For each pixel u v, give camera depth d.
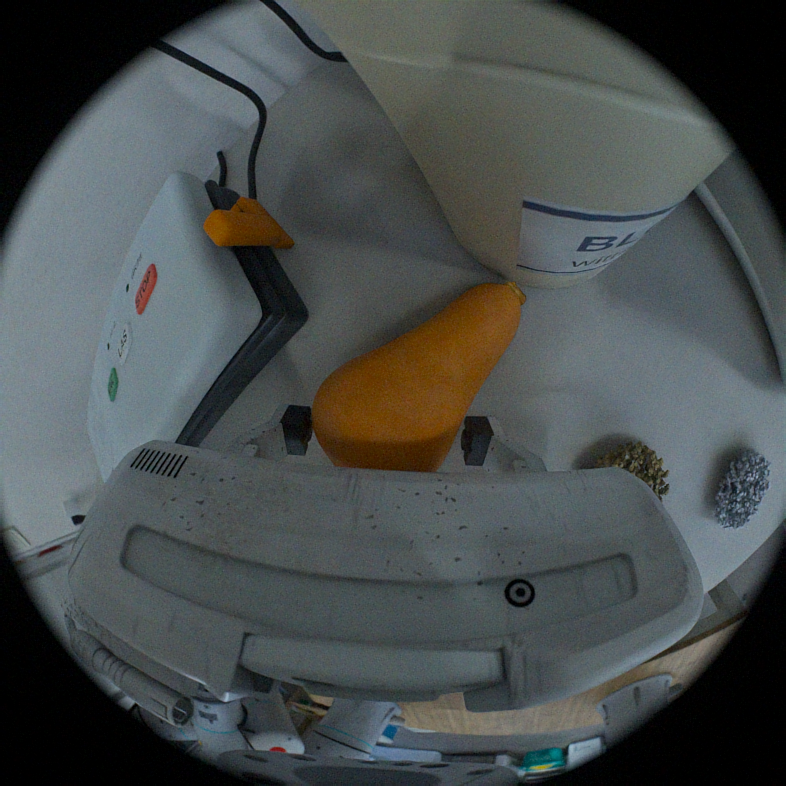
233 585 0.053
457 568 0.062
